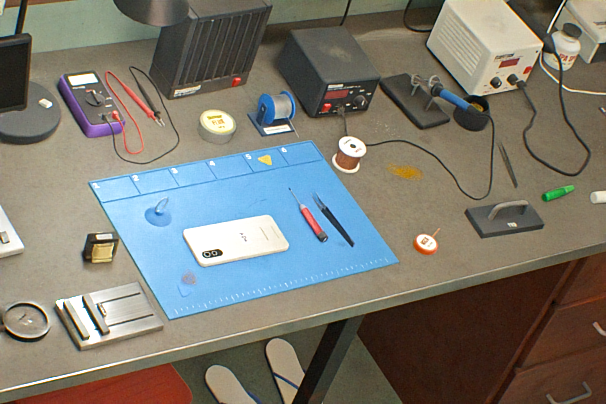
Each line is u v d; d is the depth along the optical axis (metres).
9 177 2.225
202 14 2.356
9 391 1.935
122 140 2.363
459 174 2.552
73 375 1.985
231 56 2.474
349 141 2.462
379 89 2.667
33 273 2.097
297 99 2.575
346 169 2.466
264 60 2.631
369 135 2.559
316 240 2.318
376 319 3.207
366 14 2.836
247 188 2.361
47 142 2.308
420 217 2.437
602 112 2.825
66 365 1.991
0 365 1.957
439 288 2.339
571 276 2.659
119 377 2.425
